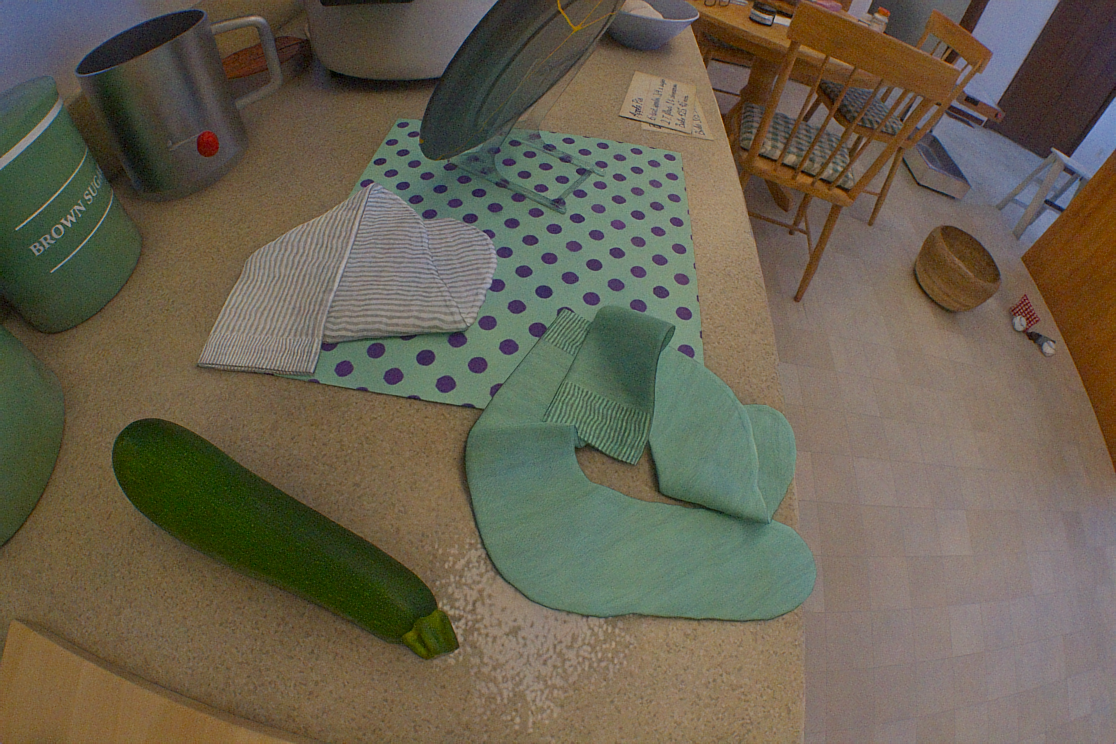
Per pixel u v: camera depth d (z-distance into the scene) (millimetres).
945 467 1275
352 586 183
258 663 189
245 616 200
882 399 1397
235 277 312
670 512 245
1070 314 1648
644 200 382
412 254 317
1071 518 1180
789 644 212
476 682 197
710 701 197
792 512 251
